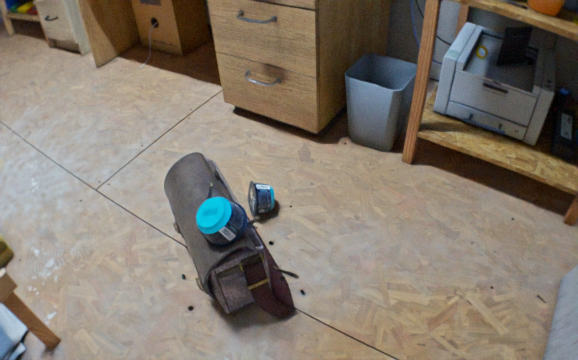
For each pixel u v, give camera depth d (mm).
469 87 1186
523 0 920
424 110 1331
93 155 1451
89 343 907
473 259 1056
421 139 1438
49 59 2157
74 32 2006
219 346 912
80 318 958
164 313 977
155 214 1225
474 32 1310
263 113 1481
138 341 918
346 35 1318
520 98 1106
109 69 1961
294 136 1475
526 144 1188
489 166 1322
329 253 1099
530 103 1095
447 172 1309
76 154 1461
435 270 1040
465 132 1239
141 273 1067
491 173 1297
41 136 1568
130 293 1020
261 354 896
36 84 1933
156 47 2071
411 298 984
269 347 908
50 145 1515
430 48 1045
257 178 1324
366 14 1401
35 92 1866
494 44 1307
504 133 1160
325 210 1213
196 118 1586
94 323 950
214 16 1303
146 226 1190
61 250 1125
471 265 1042
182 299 1007
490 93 1156
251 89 1434
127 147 1474
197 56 1986
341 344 907
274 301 922
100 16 1860
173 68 1909
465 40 1259
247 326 950
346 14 1261
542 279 985
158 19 1918
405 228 1149
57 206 1261
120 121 1604
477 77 1149
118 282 1045
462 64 1152
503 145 1188
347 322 948
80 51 2104
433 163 1344
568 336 756
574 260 1016
